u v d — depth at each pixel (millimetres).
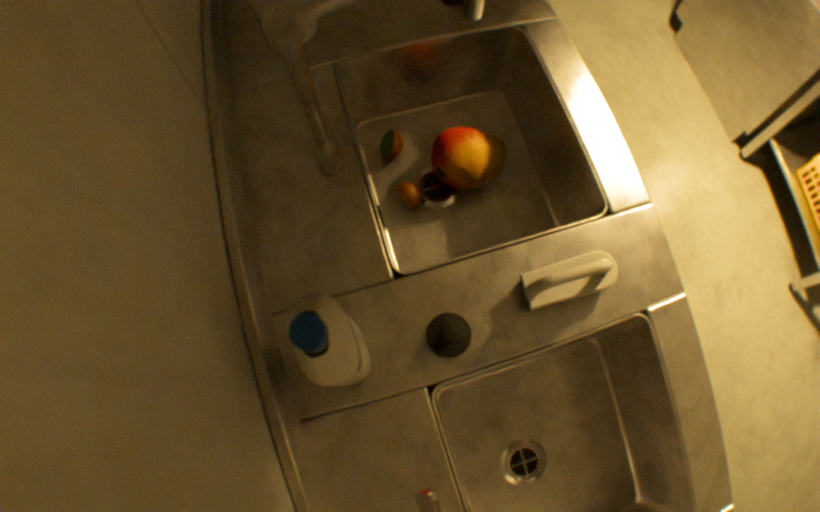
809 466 1424
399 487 650
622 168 770
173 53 559
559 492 840
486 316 711
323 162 712
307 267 729
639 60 1882
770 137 1536
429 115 1031
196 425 377
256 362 596
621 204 754
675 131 1794
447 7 853
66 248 252
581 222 746
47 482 165
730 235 1683
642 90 1841
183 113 567
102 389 253
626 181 764
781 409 1500
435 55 877
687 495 644
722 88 1711
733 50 1542
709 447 653
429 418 675
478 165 894
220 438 418
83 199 286
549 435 870
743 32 1435
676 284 721
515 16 849
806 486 1400
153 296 373
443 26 840
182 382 379
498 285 722
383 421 674
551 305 714
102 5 341
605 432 868
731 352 1568
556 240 739
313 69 817
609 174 767
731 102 1685
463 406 886
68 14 275
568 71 817
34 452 165
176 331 401
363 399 682
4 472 137
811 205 1460
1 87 190
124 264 333
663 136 1786
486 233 967
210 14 741
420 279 725
